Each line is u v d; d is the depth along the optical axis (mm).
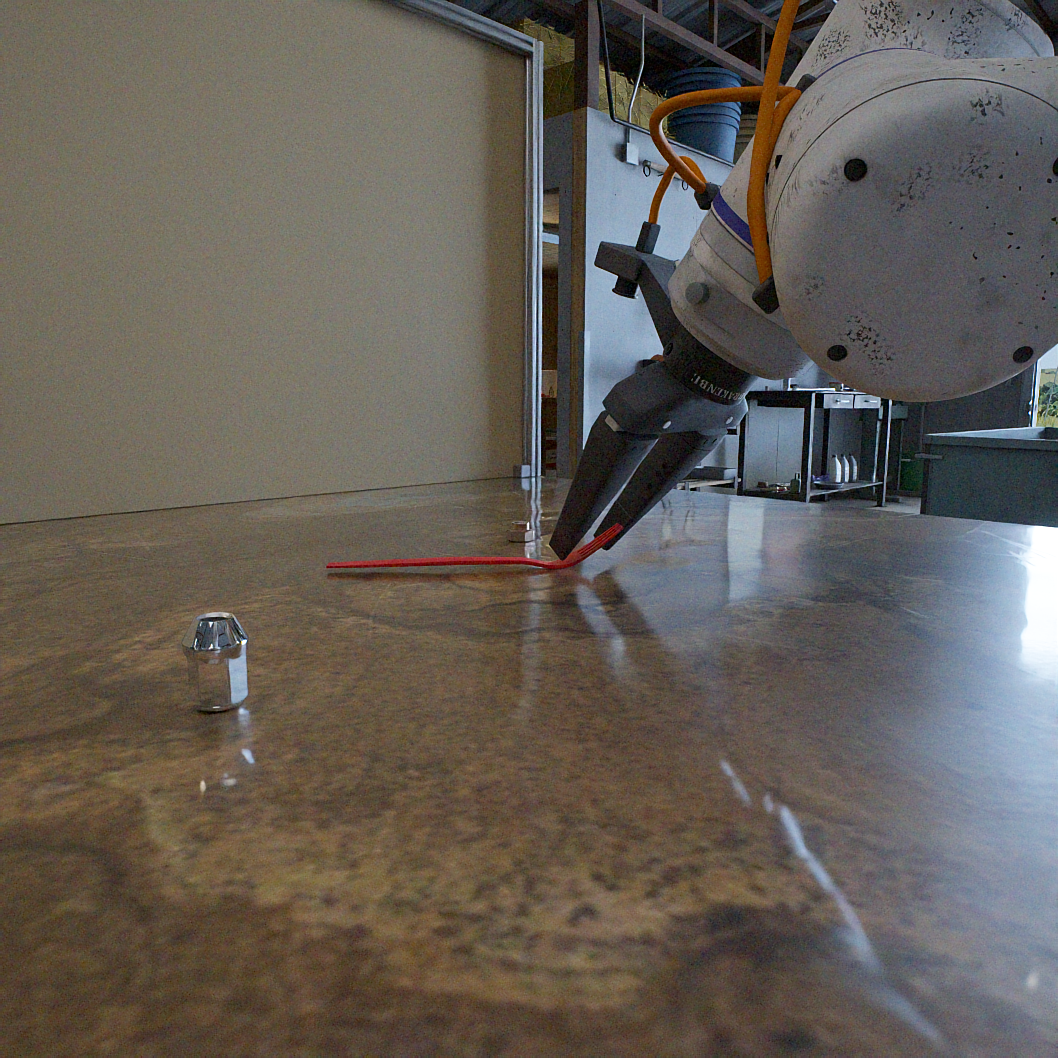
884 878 198
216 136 840
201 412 866
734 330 422
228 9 829
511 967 167
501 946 174
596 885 197
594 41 4470
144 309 811
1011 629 416
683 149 5140
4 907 182
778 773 256
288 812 231
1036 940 172
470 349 1120
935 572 555
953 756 267
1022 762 261
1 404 731
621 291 514
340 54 927
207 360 864
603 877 200
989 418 7481
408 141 1008
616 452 475
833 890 194
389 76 977
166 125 802
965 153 223
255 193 878
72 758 262
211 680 300
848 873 201
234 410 892
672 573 550
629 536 695
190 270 839
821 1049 144
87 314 774
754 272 404
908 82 238
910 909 185
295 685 333
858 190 235
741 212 402
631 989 161
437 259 1062
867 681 340
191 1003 155
